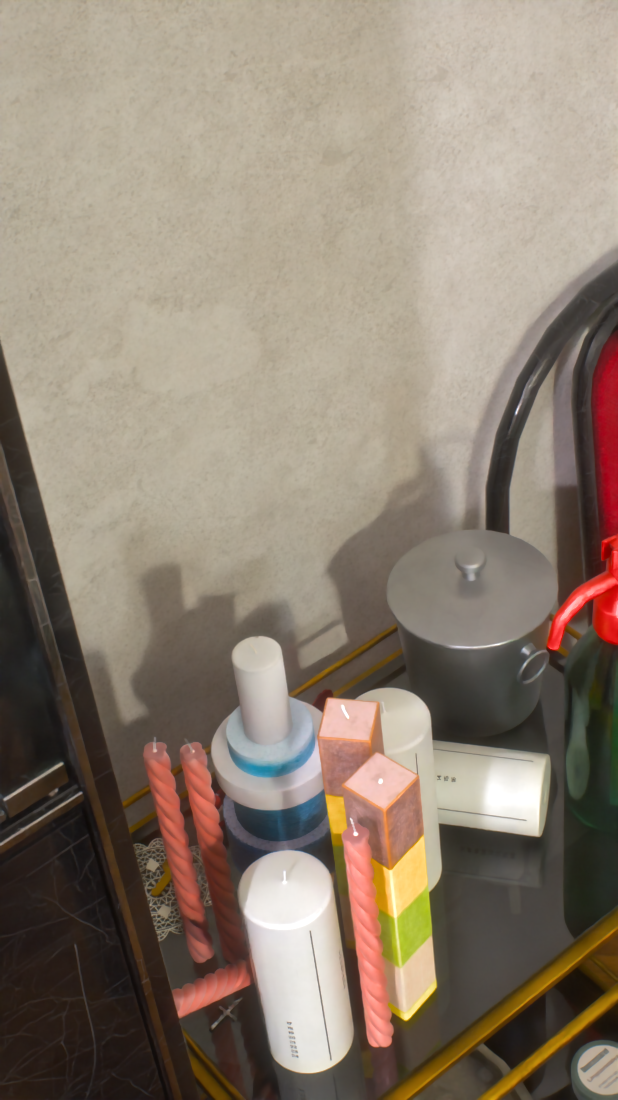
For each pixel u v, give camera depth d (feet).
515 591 4.792
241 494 4.920
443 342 5.163
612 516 5.789
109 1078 3.479
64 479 4.456
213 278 4.444
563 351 5.572
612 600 4.219
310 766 4.225
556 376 5.615
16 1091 3.296
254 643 4.101
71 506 4.519
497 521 5.444
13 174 3.900
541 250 5.246
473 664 4.759
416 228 4.841
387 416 5.165
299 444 4.974
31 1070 3.294
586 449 5.581
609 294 5.320
